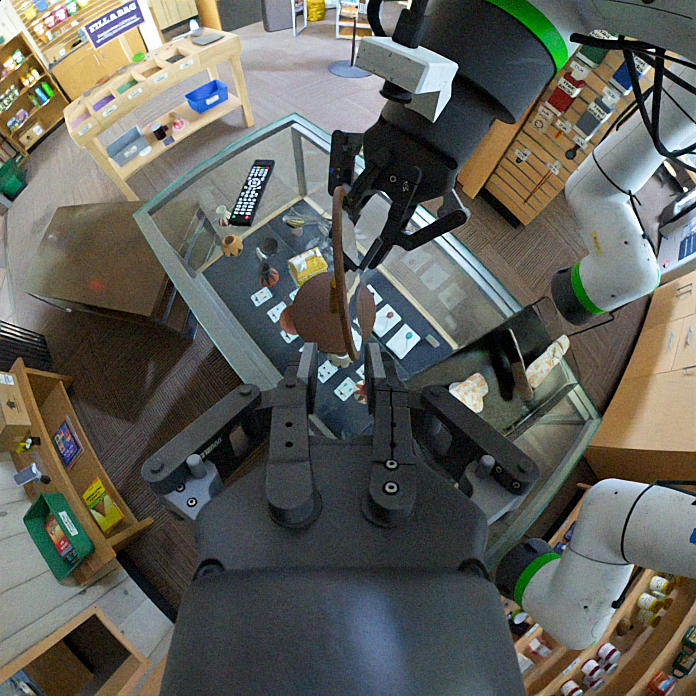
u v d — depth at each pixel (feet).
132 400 4.506
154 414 4.492
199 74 6.702
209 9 6.157
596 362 5.200
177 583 3.824
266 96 6.340
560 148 3.425
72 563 2.459
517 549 1.488
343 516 0.224
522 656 2.373
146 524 3.823
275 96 6.346
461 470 0.325
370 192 0.730
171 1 6.477
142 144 4.655
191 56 3.292
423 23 0.231
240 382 4.718
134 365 4.640
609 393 5.072
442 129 0.475
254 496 0.237
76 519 2.643
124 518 3.681
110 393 4.492
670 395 3.174
